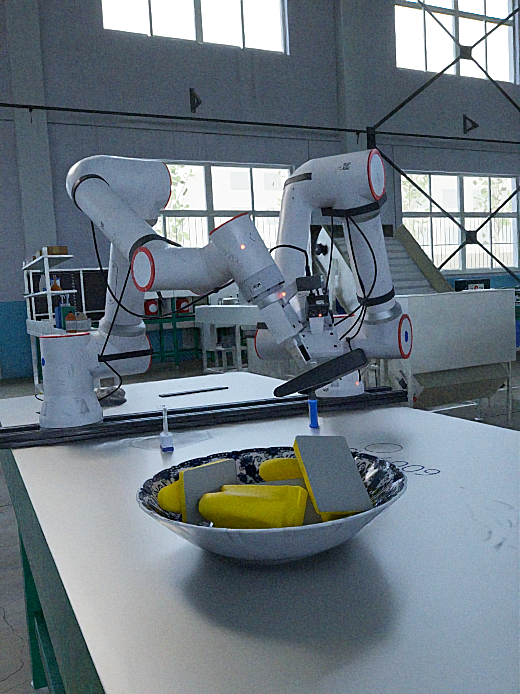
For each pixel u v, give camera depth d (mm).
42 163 9699
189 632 603
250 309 6597
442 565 716
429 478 1038
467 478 1027
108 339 1530
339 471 779
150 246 1113
